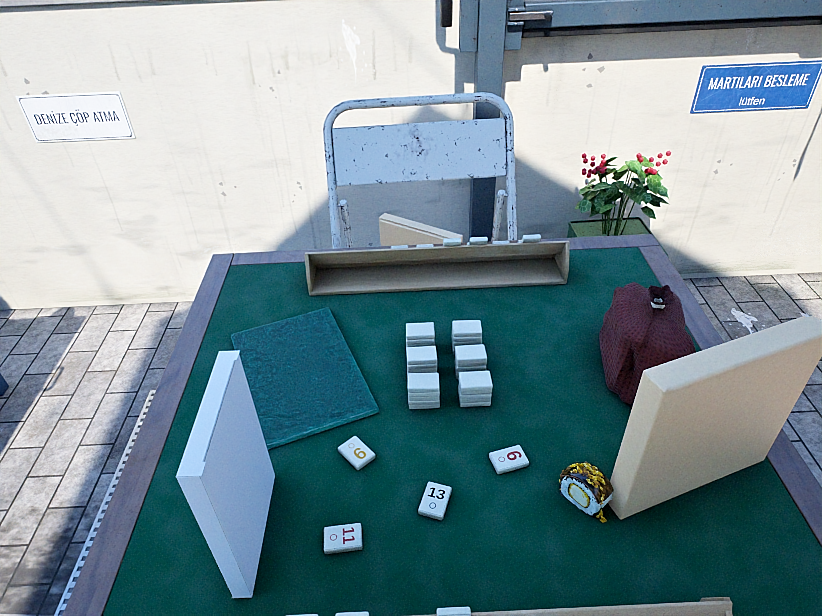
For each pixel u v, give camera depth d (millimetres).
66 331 2060
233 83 1685
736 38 1651
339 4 1565
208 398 515
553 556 600
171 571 601
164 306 2153
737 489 653
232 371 543
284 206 1937
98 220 1947
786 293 2091
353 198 1927
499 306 920
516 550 606
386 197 1928
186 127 1761
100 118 1733
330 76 1681
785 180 1936
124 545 624
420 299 940
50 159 1810
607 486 614
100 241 1998
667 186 1936
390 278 974
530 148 1837
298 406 760
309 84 1693
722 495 648
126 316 2114
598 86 1723
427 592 576
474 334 815
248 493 578
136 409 1763
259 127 1768
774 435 648
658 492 622
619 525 624
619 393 756
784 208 2002
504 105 1376
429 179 1402
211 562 607
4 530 1461
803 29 1642
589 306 912
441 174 1400
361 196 1923
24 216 1929
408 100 1364
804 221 2037
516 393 776
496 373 806
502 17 1501
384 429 736
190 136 1778
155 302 2168
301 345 852
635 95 1743
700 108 1771
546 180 1908
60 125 1742
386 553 609
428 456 702
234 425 543
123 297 2149
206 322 911
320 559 606
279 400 770
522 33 1554
